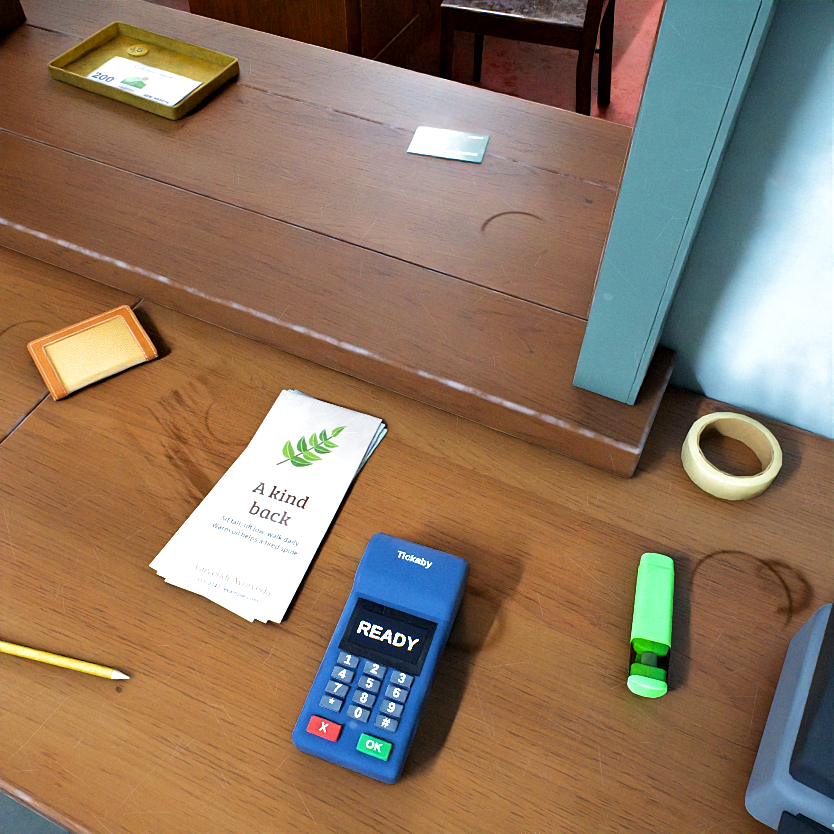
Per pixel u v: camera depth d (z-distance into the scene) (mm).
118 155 917
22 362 785
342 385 771
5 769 557
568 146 936
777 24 517
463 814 543
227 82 1013
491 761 564
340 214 857
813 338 674
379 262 811
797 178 583
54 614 627
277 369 783
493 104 988
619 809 545
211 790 550
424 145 932
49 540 666
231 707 585
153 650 610
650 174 535
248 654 609
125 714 581
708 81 476
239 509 681
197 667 602
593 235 840
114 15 1115
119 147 927
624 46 3009
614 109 2750
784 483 708
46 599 635
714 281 676
